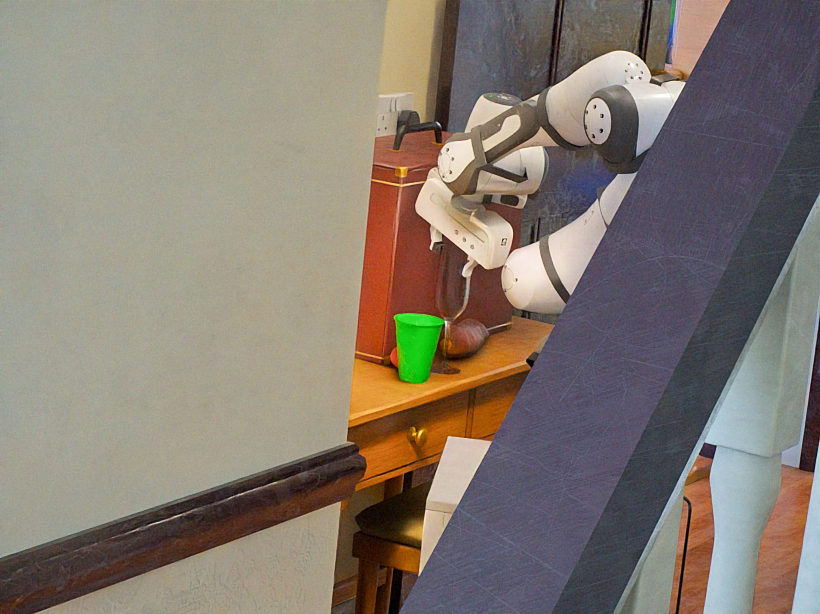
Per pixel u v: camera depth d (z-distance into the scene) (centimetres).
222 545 256.4
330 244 262.8
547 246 368.2
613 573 83.0
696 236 88.7
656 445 84.6
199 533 249.0
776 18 94.3
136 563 241.6
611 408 85.0
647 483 84.2
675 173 90.9
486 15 473.8
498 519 83.5
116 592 241.6
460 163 381.1
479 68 473.5
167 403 242.7
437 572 83.0
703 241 88.4
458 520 84.1
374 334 412.6
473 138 378.4
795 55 92.7
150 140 231.7
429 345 400.6
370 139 265.6
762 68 92.8
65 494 231.3
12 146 214.7
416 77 465.6
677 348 85.7
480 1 468.7
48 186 220.0
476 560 82.8
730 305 87.6
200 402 247.6
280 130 250.3
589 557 81.9
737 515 99.2
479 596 81.8
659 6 536.5
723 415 98.5
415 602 82.5
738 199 89.1
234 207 245.9
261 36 244.0
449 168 382.8
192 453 248.2
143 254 234.4
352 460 272.8
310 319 262.4
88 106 222.7
